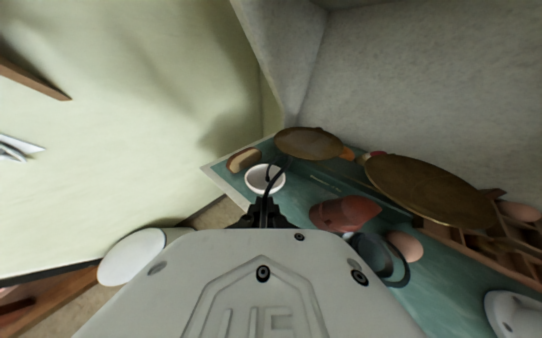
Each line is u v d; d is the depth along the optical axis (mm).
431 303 156
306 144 254
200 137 493
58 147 264
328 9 238
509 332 135
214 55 343
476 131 237
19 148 230
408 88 253
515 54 169
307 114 455
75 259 478
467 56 191
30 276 397
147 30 242
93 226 437
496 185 273
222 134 563
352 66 283
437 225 224
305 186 291
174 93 339
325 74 328
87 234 442
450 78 214
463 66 199
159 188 525
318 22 246
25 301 590
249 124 646
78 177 320
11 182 253
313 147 246
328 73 322
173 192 600
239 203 255
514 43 165
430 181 185
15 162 240
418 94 250
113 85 259
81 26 197
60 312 579
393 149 354
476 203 157
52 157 268
